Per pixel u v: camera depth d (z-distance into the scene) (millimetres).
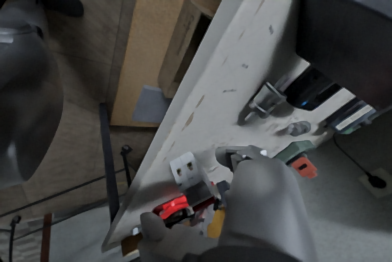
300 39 146
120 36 738
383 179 559
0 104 211
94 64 784
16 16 350
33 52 313
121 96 765
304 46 147
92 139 1152
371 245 584
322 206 699
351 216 627
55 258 1530
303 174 468
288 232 62
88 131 1082
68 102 877
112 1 637
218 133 237
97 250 1703
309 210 736
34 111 231
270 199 74
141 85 763
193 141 225
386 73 98
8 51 292
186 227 109
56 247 1579
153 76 752
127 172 1207
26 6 413
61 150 1115
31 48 319
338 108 381
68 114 930
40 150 241
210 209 417
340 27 106
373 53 98
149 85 781
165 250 90
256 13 117
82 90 857
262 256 53
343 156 647
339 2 97
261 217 69
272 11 121
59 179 1346
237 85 171
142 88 771
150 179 265
